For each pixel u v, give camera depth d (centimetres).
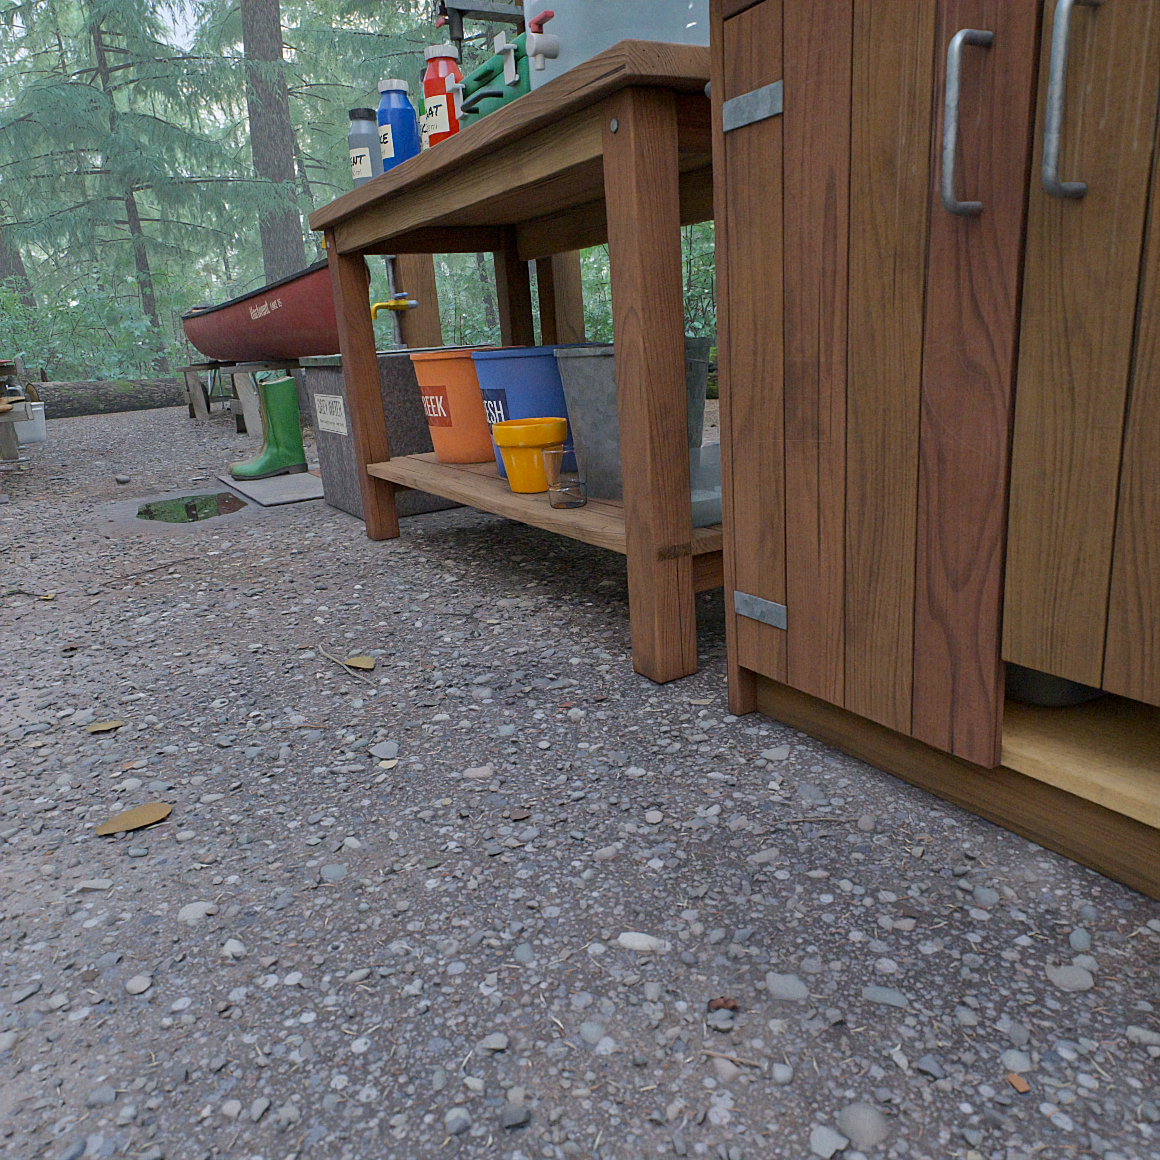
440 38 1232.3
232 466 366.8
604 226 203.1
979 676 83.3
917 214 79.6
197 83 1239.6
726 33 95.2
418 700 131.0
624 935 76.8
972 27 72.4
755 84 93.0
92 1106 64.6
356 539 241.4
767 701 115.3
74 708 138.1
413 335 359.0
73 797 109.3
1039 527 75.4
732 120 96.3
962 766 90.8
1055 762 81.5
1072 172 67.9
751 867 84.6
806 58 86.9
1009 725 89.0
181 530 271.4
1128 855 77.8
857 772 100.7
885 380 85.9
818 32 85.1
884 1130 57.7
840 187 86.2
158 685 145.0
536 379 179.9
